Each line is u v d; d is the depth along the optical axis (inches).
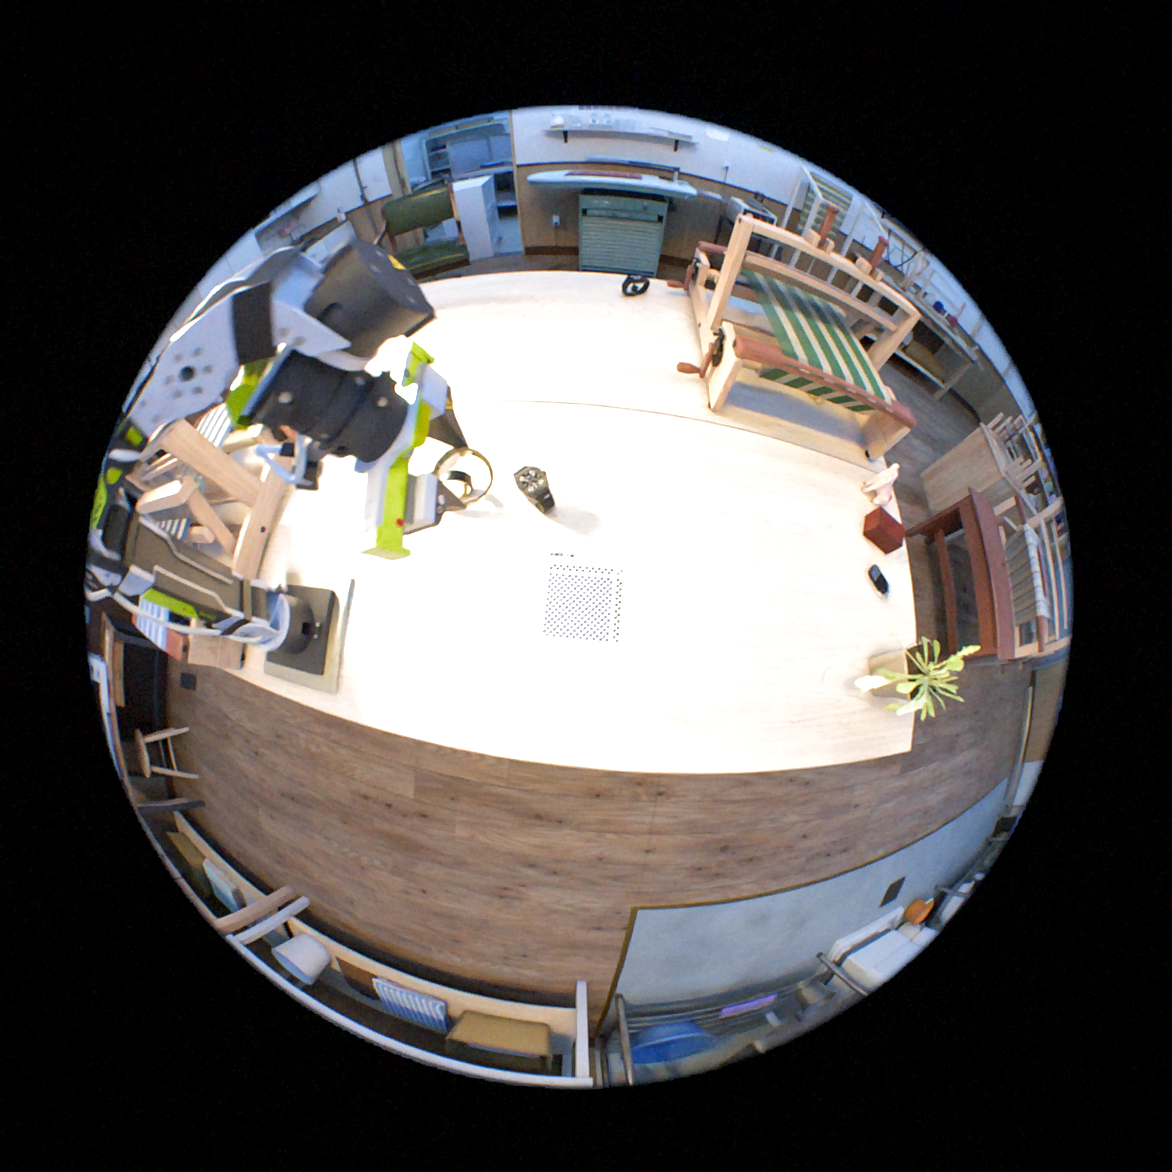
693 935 35.66
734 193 39.02
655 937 35.87
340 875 37.03
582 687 18.00
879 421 19.31
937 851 33.81
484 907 37.33
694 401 22.45
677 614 18.89
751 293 19.11
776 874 37.91
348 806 40.49
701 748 17.22
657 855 39.75
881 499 20.02
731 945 34.48
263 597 13.43
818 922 33.96
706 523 20.15
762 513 20.37
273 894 29.25
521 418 21.93
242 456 22.39
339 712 17.45
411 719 17.51
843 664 18.13
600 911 37.45
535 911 37.39
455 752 43.21
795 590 19.22
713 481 20.84
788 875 37.69
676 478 20.84
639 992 32.11
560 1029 23.69
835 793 40.79
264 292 2.16
